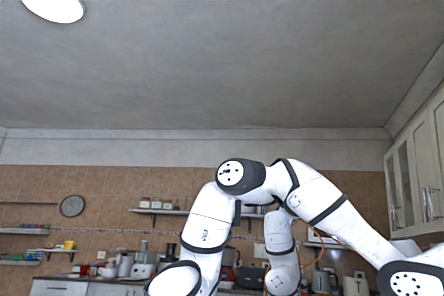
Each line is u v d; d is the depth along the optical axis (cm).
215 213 87.9
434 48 232.1
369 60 247.5
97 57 267.2
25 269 399.3
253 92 304.3
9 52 272.5
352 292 295.8
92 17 222.1
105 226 398.1
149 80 296.2
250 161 83.3
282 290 132.3
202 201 89.8
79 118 401.1
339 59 247.7
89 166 427.9
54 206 437.6
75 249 395.9
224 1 198.8
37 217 436.9
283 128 385.7
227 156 398.0
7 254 424.5
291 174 78.8
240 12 206.4
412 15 203.3
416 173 185.8
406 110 312.6
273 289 133.3
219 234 87.7
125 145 428.3
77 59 272.8
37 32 243.4
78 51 261.5
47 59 277.1
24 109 386.7
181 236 90.0
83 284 320.8
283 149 388.0
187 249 87.9
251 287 309.8
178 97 325.0
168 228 383.2
